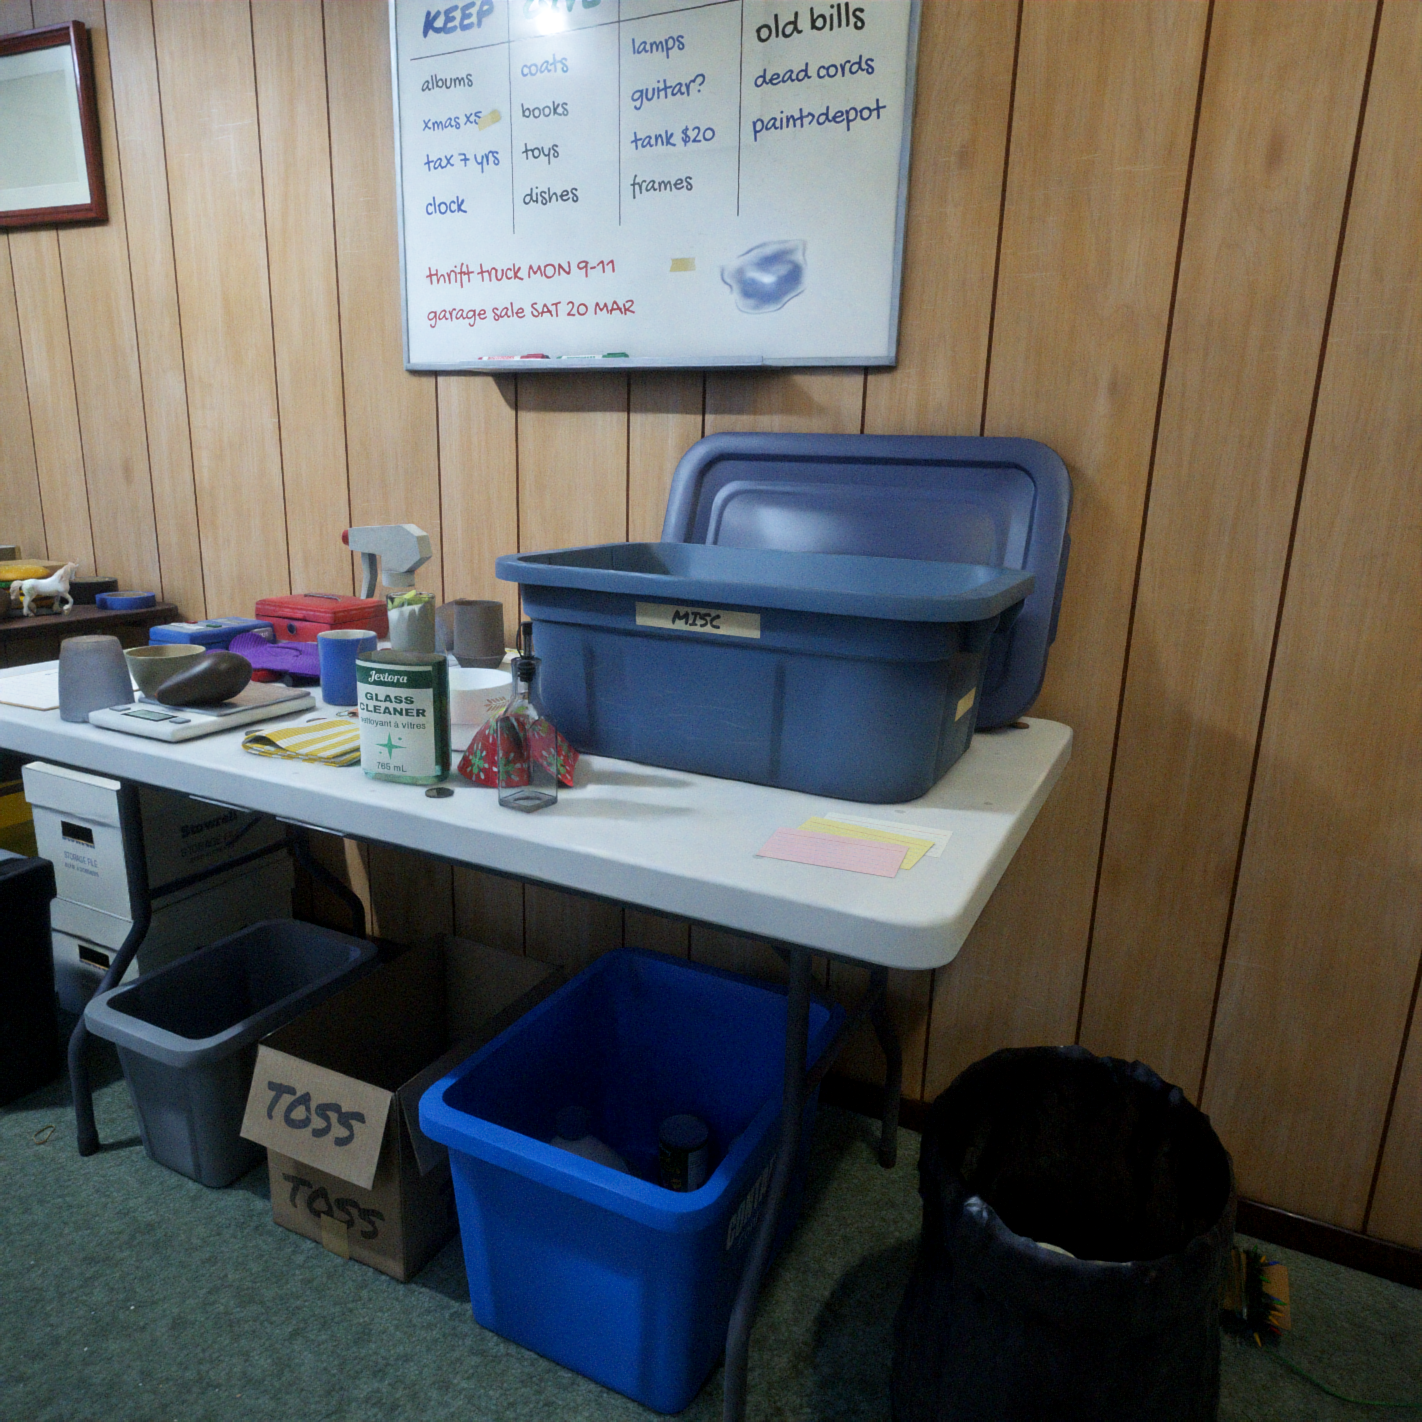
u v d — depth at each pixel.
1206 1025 1.485
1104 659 1.445
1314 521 1.299
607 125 1.603
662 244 1.603
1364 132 1.198
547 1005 1.453
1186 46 1.258
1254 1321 1.302
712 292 1.582
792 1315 1.347
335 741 1.211
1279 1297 1.341
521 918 2.033
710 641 1.106
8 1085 1.714
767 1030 1.520
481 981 1.726
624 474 1.727
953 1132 1.152
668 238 1.596
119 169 2.106
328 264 1.916
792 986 1.115
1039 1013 1.594
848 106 1.438
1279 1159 1.478
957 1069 1.676
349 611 1.845
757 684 1.096
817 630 1.042
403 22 1.728
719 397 1.623
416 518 1.945
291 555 2.111
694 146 1.548
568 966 2.003
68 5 2.077
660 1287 1.140
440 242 1.784
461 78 1.701
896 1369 1.102
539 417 1.778
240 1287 1.364
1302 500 1.300
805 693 1.080
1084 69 1.311
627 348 1.666
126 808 1.587
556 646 1.202
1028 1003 1.599
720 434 1.607
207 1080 1.474
